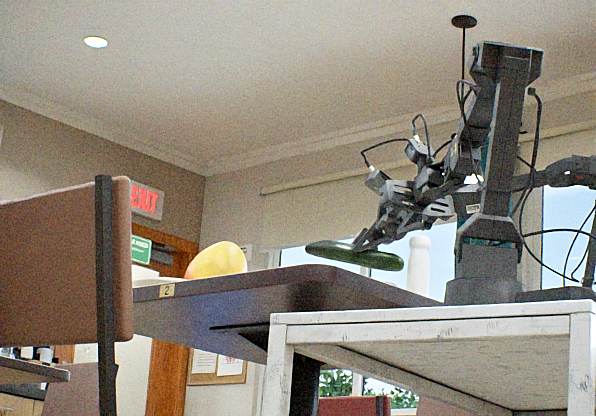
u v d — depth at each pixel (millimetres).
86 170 6812
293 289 1926
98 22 5526
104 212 1764
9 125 6421
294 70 5957
